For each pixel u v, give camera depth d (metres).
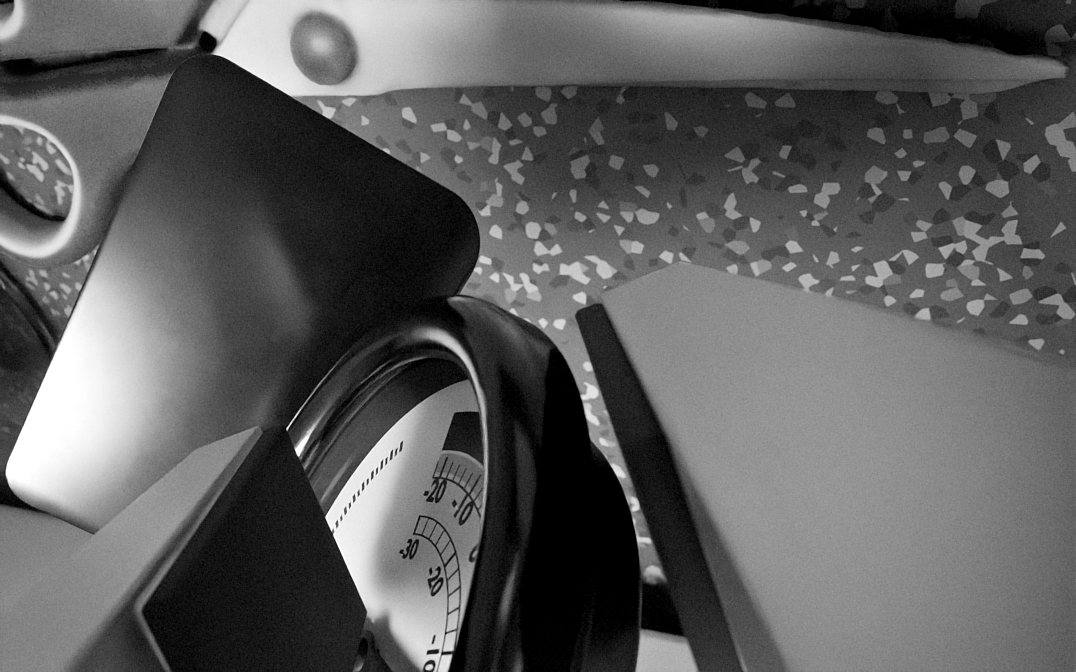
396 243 0.113
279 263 0.115
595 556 0.065
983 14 0.119
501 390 0.066
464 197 0.176
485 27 0.142
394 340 0.088
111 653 0.051
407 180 0.110
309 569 0.077
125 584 0.055
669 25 0.131
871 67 0.124
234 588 0.062
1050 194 0.131
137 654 0.053
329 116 0.177
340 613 0.081
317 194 0.111
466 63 0.148
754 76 0.132
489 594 0.059
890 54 0.121
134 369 0.122
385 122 0.172
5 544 0.310
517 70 0.146
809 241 0.153
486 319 0.073
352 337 0.118
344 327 0.118
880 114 0.134
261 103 0.107
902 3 0.123
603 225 0.167
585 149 0.159
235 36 0.163
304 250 0.114
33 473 0.129
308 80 0.163
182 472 0.078
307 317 0.117
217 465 0.075
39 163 0.221
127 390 0.123
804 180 0.146
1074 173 0.127
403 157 0.176
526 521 0.060
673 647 0.209
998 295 0.144
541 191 0.168
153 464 0.128
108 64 0.182
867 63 0.124
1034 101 0.123
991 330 0.149
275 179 0.110
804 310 0.051
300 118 0.107
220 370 0.121
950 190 0.137
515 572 0.059
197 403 0.123
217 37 0.168
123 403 0.124
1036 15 0.116
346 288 0.115
